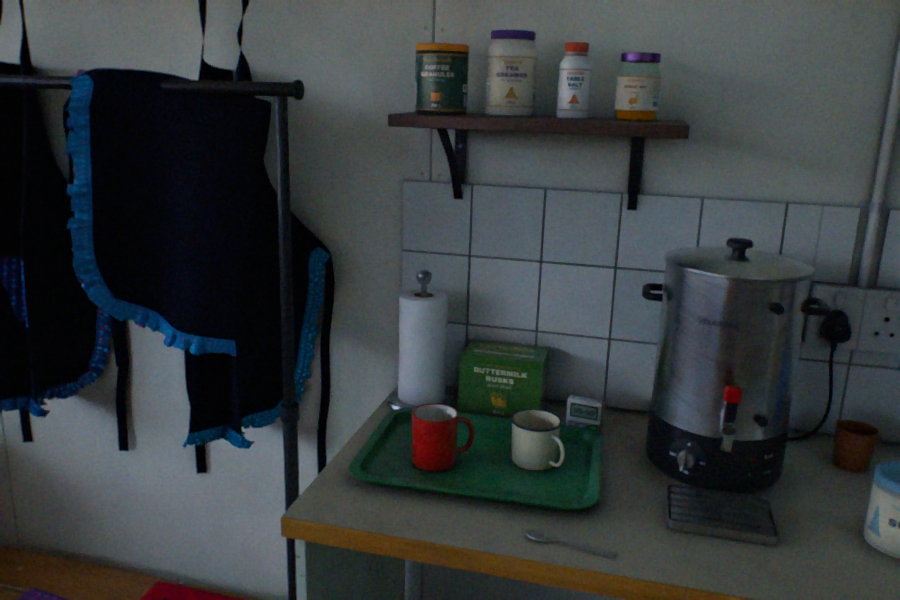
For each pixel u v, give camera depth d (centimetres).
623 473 135.6
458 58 139.6
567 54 134.2
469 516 120.6
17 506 216.1
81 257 143.6
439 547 112.7
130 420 198.2
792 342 123.1
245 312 170.0
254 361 177.1
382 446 141.6
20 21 177.4
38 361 185.3
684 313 125.3
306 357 178.0
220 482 195.7
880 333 142.7
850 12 134.7
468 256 163.0
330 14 158.4
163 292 150.9
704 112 144.8
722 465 126.4
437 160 160.3
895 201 140.3
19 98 179.4
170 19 167.7
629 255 154.2
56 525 214.0
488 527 117.8
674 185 149.5
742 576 107.5
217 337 148.3
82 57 175.6
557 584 109.2
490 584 182.7
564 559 110.3
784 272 120.1
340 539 116.9
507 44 136.8
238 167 140.7
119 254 147.9
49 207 180.0
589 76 134.6
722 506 125.4
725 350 121.9
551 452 134.4
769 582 106.4
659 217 150.8
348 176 166.3
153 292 152.9
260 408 179.8
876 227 140.4
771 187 145.1
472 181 159.5
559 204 155.2
